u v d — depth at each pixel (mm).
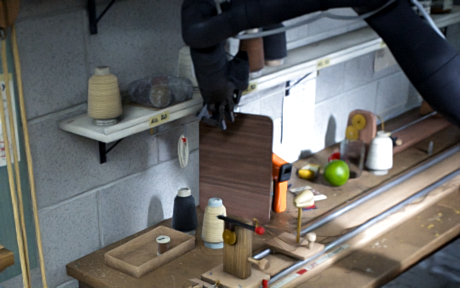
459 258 1705
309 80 2017
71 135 1699
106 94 1562
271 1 1397
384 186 2017
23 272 1453
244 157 1875
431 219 1903
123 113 1672
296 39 2139
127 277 1730
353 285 1639
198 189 2058
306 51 2087
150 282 1703
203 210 2012
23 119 1351
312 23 2163
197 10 1434
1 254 1505
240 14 1416
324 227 1847
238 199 1936
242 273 1575
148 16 1739
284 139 2238
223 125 1745
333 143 2441
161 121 1641
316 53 2060
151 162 1901
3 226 1609
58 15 1573
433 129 2444
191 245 1825
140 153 1864
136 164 1867
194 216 1878
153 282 1702
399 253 1755
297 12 1396
